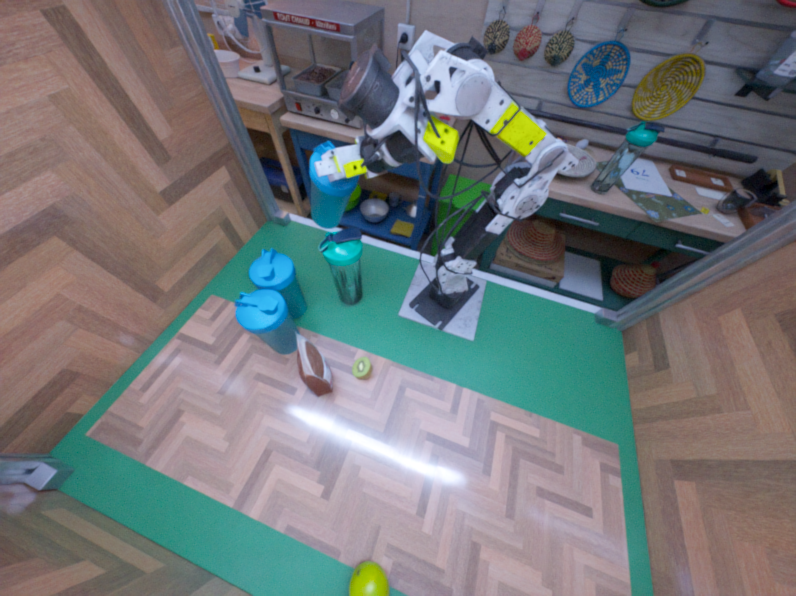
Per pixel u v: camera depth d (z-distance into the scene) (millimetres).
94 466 537
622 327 758
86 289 518
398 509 525
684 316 599
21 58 368
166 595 381
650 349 657
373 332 729
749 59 950
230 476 540
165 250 637
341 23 979
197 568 462
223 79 600
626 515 540
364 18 1023
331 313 753
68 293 495
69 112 425
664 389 588
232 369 654
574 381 684
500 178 484
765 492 386
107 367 599
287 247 877
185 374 642
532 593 472
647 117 1114
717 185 1154
